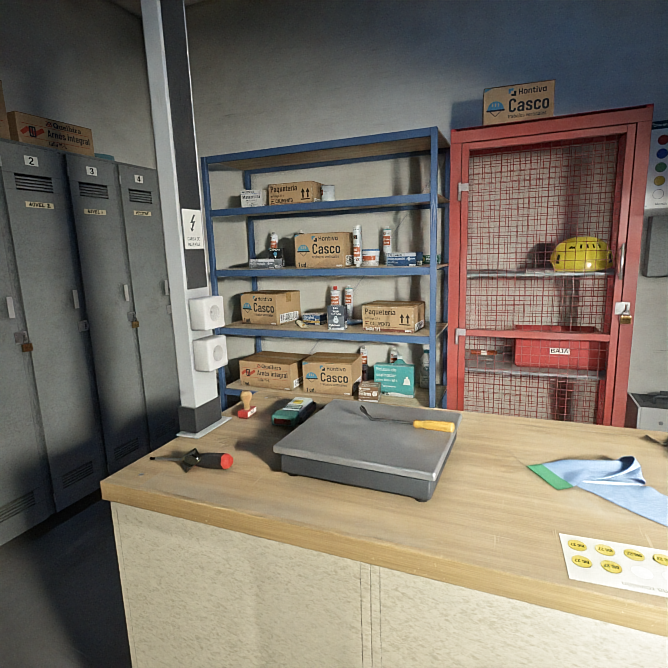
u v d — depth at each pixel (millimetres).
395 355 2837
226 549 806
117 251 2452
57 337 2151
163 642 920
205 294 1122
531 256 2541
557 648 609
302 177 2970
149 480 897
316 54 2788
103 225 2363
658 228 2233
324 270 2483
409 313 2422
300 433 932
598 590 578
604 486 814
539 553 650
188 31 3087
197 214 1077
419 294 2820
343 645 746
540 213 2456
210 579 835
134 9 3085
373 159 2718
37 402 2088
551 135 1914
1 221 1915
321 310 3095
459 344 2222
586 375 2103
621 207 1868
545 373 2156
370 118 2736
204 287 1117
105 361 2408
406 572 673
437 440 877
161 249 2752
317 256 2606
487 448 987
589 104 2311
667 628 550
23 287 1995
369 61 2677
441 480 860
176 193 1014
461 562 638
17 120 2095
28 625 1676
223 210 2656
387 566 684
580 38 2275
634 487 807
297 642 783
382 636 713
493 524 720
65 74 2702
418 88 2603
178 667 916
